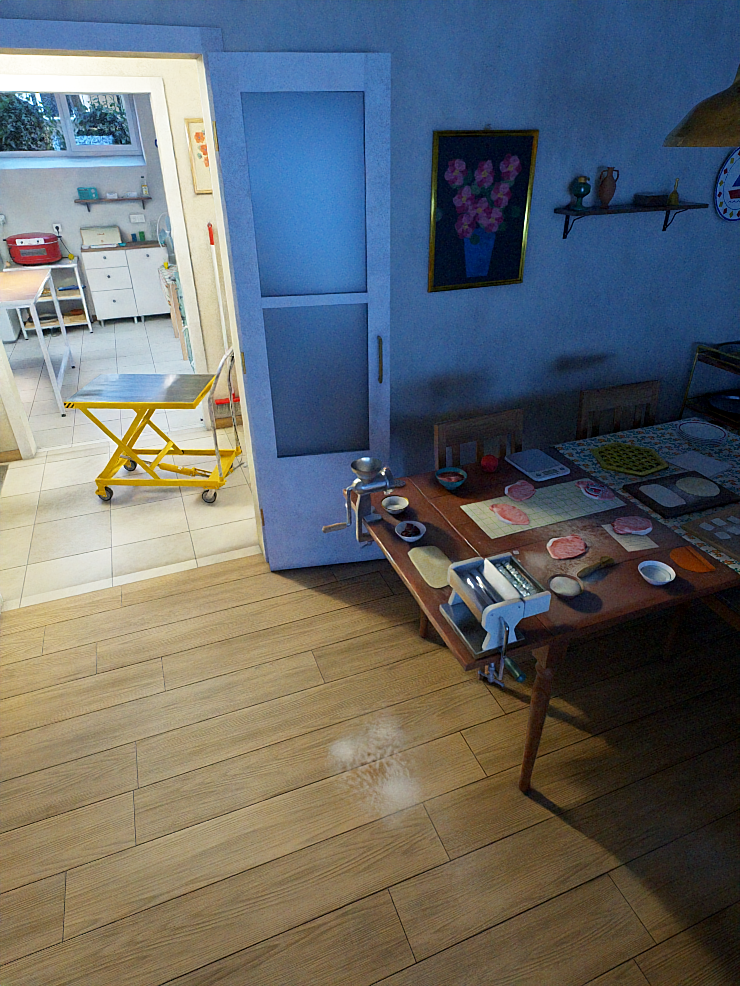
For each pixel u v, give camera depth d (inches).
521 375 120.76
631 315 123.80
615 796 75.58
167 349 243.53
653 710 86.85
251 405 98.82
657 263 120.06
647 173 109.83
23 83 124.54
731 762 79.47
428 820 73.24
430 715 86.62
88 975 60.00
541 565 68.64
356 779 78.08
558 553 70.24
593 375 127.61
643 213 113.48
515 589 56.58
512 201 102.64
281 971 60.07
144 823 73.37
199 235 150.02
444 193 97.77
